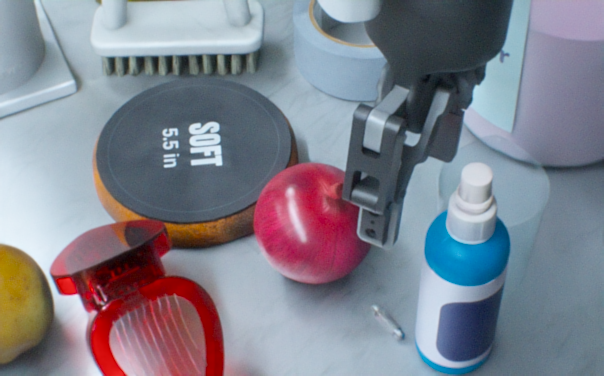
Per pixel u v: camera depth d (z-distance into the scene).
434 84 0.599
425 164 0.853
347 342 0.753
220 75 0.918
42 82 0.899
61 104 0.901
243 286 0.784
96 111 0.895
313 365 0.742
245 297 0.778
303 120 0.885
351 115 0.887
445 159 0.705
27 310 0.706
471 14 0.554
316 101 0.898
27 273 0.716
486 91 0.822
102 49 0.892
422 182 0.841
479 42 0.568
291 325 0.762
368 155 0.583
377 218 0.627
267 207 0.746
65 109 0.897
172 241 0.799
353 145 0.582
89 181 0.848
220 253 0.803
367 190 0.600
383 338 0.754
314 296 0.777
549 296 0.773
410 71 0.579
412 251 0.800
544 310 0.765
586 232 0.808
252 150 0.831
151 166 0.823
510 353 0.744
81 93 0.908
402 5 0.558
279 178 0.755
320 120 0.884
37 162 0.861
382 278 0.786
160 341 0.756
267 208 0.746
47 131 0.882
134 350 0.751
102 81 0.917
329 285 0.783
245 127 0.846
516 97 0.804
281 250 0.740
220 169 0.819
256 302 0.775
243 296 0.778
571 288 0.776
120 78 0.918
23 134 0.880
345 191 0.601
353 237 0.742
